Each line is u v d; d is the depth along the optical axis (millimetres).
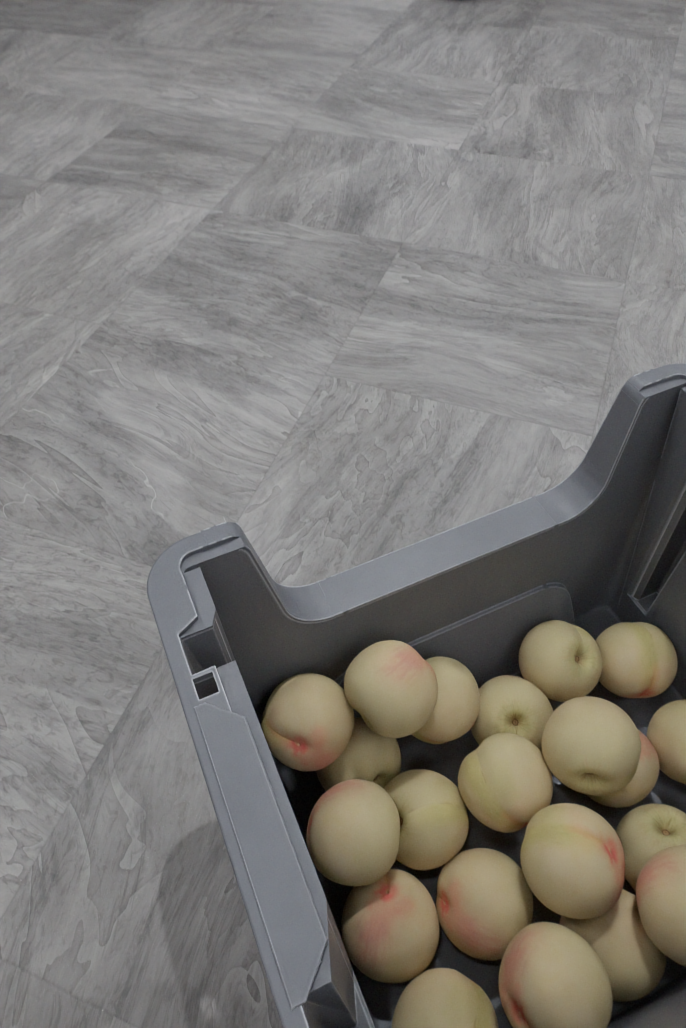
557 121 1638
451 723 626
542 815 556
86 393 1076
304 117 1694
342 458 973
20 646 801
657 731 659
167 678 771
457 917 556
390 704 564
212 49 2007
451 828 584
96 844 664
